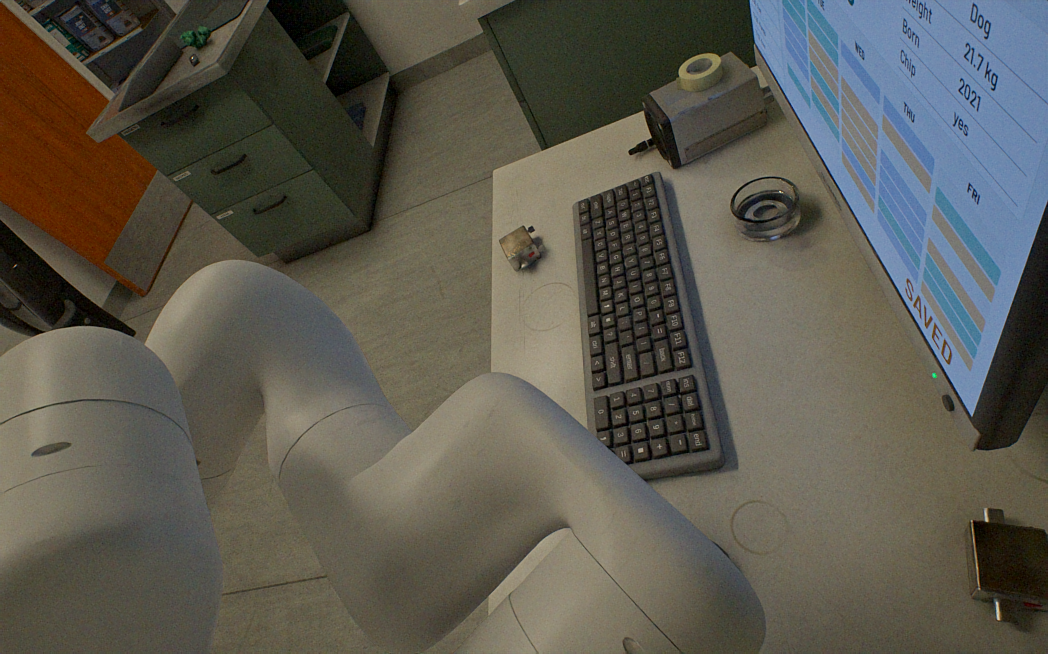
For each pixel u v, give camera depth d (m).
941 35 0.277
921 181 0.347
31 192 2.675
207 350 0.351
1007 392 0.331
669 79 1.298
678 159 0.813
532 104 1.337
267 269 0.394
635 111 1.358
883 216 0.431
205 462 0.380
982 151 0.271
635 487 0.263
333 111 2.447
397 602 0.279
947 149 0.304
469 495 0.285
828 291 0.620
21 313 1.796
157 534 0.198
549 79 1.291
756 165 0.767
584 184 0.893
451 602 0.288
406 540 0.282
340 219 2.387
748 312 0.646
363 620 0.286
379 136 2.853
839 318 0.597
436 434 0.304
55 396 0.232
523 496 0.287
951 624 0.427
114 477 0.207
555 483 0.277
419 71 3.126
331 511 0.308
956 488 0.473
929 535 0.462
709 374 0.623
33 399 0.230
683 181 0.807
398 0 2.848
